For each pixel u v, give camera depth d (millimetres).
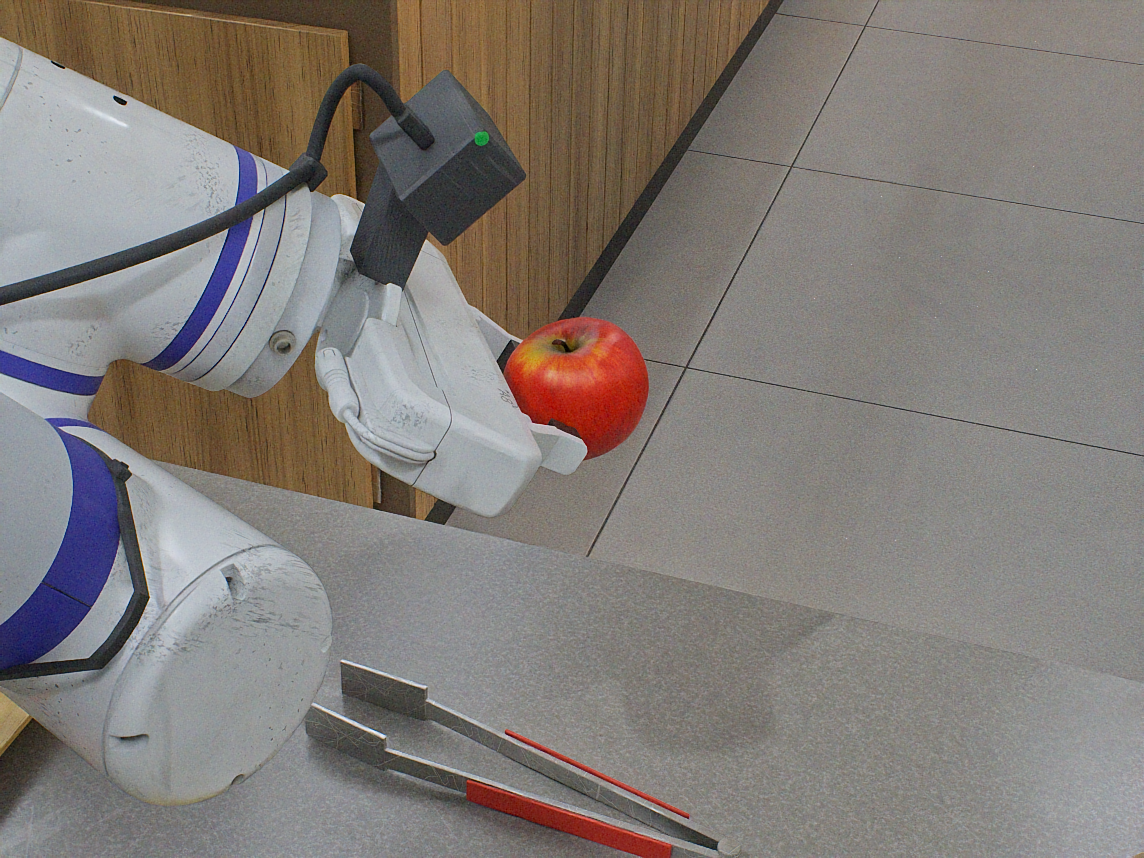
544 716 966
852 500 2649
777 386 2903
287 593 614
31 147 661
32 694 607
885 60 4034
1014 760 946
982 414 2847
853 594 2469
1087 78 3972
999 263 3260
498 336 863
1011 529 2598
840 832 901
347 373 726
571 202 2811
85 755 604
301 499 1124
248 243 707
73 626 579
